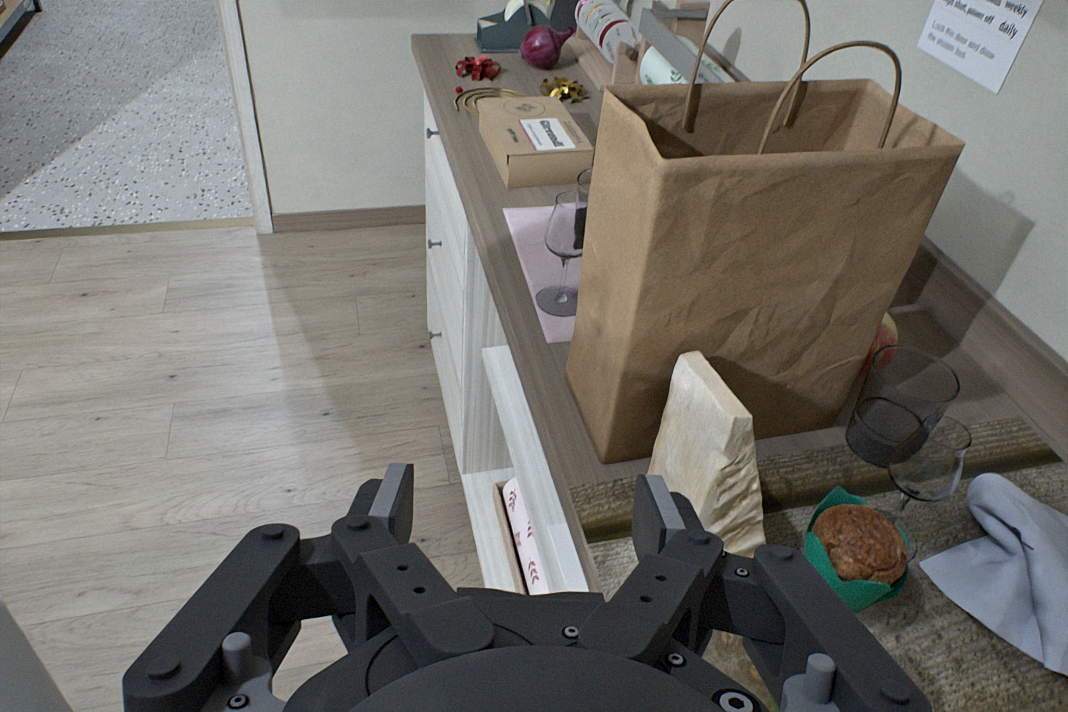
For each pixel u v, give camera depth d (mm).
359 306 2305
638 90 629
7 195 2614
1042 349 809
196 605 144
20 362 2011
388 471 213
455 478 1835
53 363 2018
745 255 603
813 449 764
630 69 1414
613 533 668
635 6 1808
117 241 2460
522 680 92
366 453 1872
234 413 1935
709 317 638
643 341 636
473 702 89
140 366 2036
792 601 159
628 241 617
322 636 1506
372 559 155
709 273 606
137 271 2349
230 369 2055
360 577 158
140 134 3024
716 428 563
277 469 1811
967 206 908
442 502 1778
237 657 134
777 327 668
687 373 619
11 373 1978
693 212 564
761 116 678
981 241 893
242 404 1961
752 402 729
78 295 2239
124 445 1828
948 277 921
